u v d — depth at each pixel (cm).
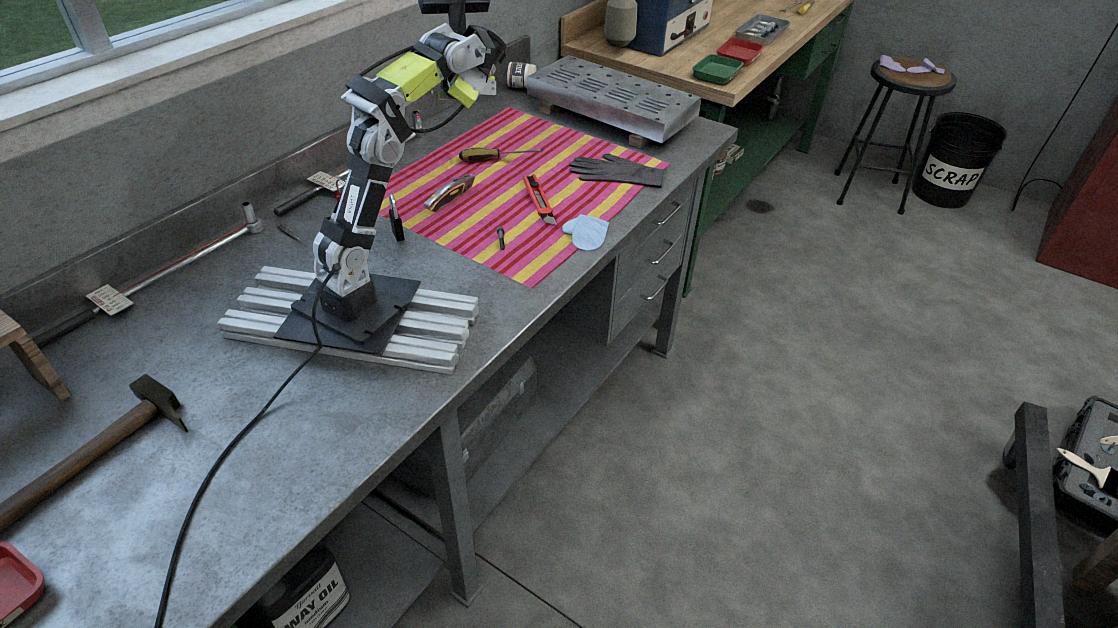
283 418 114.4
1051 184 330.9
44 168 120.7
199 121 141.0
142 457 108.0
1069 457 211.0
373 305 127.5
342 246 116.2
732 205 327.7
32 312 126.1
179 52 133.9
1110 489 206.5
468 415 184.1
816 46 294.1
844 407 236.4
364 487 106.7
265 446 110.2
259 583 94.3
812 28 255.0
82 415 113.8
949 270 294.7
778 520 203.4
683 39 239.8
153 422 113.1
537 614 181.0
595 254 149.7
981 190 343.6
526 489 209.0
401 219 157.3
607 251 150.7
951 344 260.9
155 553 96.3
